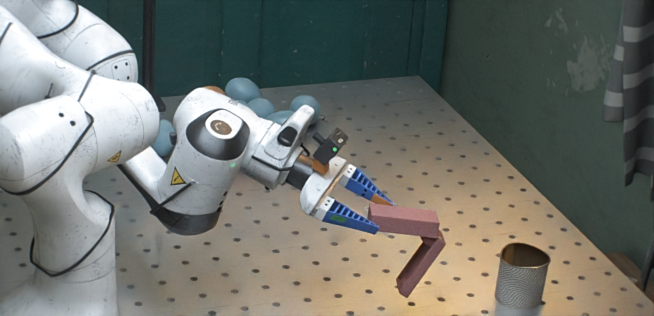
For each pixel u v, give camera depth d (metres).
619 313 2.121
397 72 3.791
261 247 2.235
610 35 2.958
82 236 1.804
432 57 3.793
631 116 2.725
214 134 1.914
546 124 3.277
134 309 2.042
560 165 3.230
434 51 3.786
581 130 3.120
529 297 2.104
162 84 3.571
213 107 1.992
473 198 2.439
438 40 3.775
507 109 3.467
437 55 3.795
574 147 3.158
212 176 1.919
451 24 3.737
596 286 2.191
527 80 3.349
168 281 2.121
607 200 3.037
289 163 1.994
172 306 2.058
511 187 2.488
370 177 2.486
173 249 2.209
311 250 2.237
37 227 1.812
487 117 3.581
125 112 1.790
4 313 1.866
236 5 3.540
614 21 2.936
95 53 1.978
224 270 2.162
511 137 3.460
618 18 2.919
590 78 3.056
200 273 2.149
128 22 3.462
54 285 1.838
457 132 2.685
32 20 1.995
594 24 3.018
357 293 2.127
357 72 3.758
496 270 2.217
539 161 3.329
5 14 1.872
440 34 3.769
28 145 1.697
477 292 2.152
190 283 2.120
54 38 1.998
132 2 3.444
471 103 3.665
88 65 1.978
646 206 2.884
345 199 2.404
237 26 3.567
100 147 1.765
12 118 1.715
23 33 1.848
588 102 3.077
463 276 2.194
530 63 3.325
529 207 2.422
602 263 2.259
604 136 3.024
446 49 3.784
